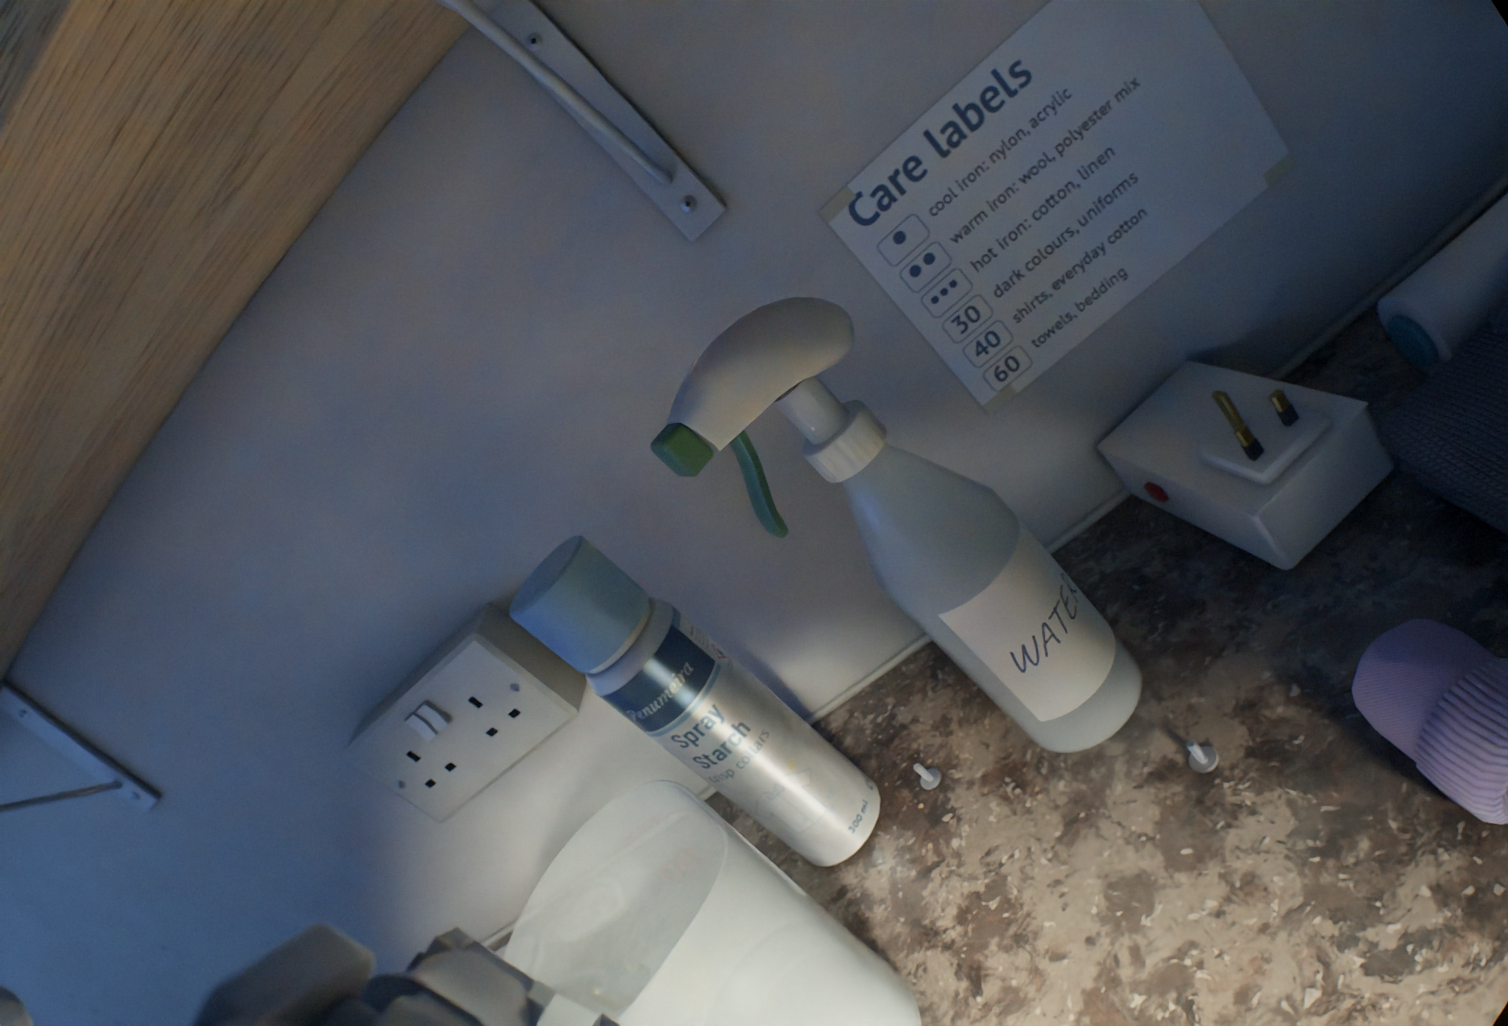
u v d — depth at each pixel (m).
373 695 0.534
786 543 0.483
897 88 0.376
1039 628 0.330
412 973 0.062
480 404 0.445
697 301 0.421
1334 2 0.349
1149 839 0.308
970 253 0.408
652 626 0.375
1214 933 0.263
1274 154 0.383
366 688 0.532
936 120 0.381
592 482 0.466
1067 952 0.299
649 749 0.553
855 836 0.416
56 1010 0.736
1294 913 0.247
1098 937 0.295
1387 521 0.320
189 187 0.261
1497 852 0.207
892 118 0.382
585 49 0.368
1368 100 0.369
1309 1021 0.219
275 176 0.317
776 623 0.508
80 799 0.587
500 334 0.428
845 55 0.369
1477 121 0.368
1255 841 0.275
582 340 0.430
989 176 0.392
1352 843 0.248
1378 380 0.373
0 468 0.291
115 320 0.290
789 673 0.525
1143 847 0.307
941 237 0.405
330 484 0.467
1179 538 0.409
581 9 0.361
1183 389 0.417
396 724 0.497
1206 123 0.378
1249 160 0.385
